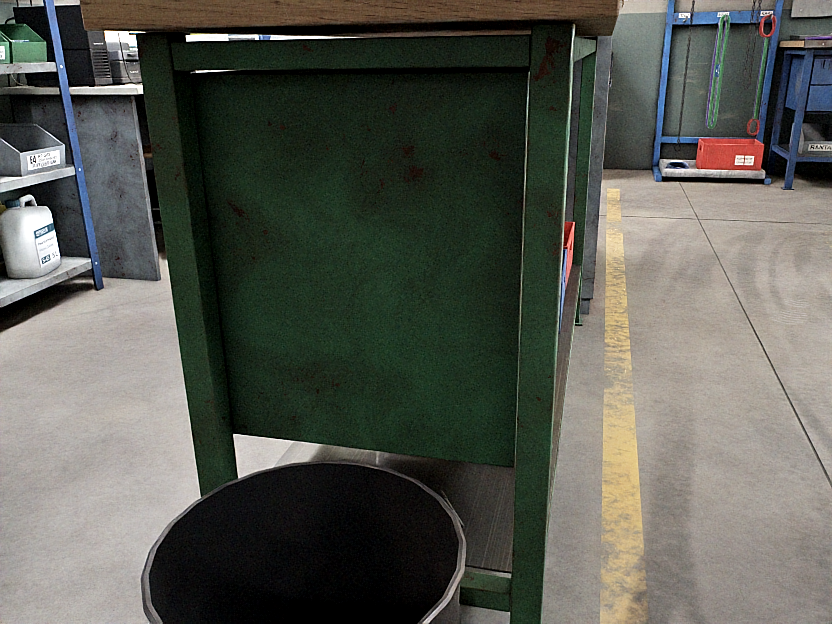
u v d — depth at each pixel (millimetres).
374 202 825
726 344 2162
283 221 861
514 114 753
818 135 4637
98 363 2105
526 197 735
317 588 861
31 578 1248
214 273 910
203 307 883
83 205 2639
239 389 961
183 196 832
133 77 2811
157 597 663
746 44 4730
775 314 2393
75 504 1450
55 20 2443
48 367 2084
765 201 4078
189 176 833
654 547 1298
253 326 922
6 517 1413
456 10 662
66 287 2791
